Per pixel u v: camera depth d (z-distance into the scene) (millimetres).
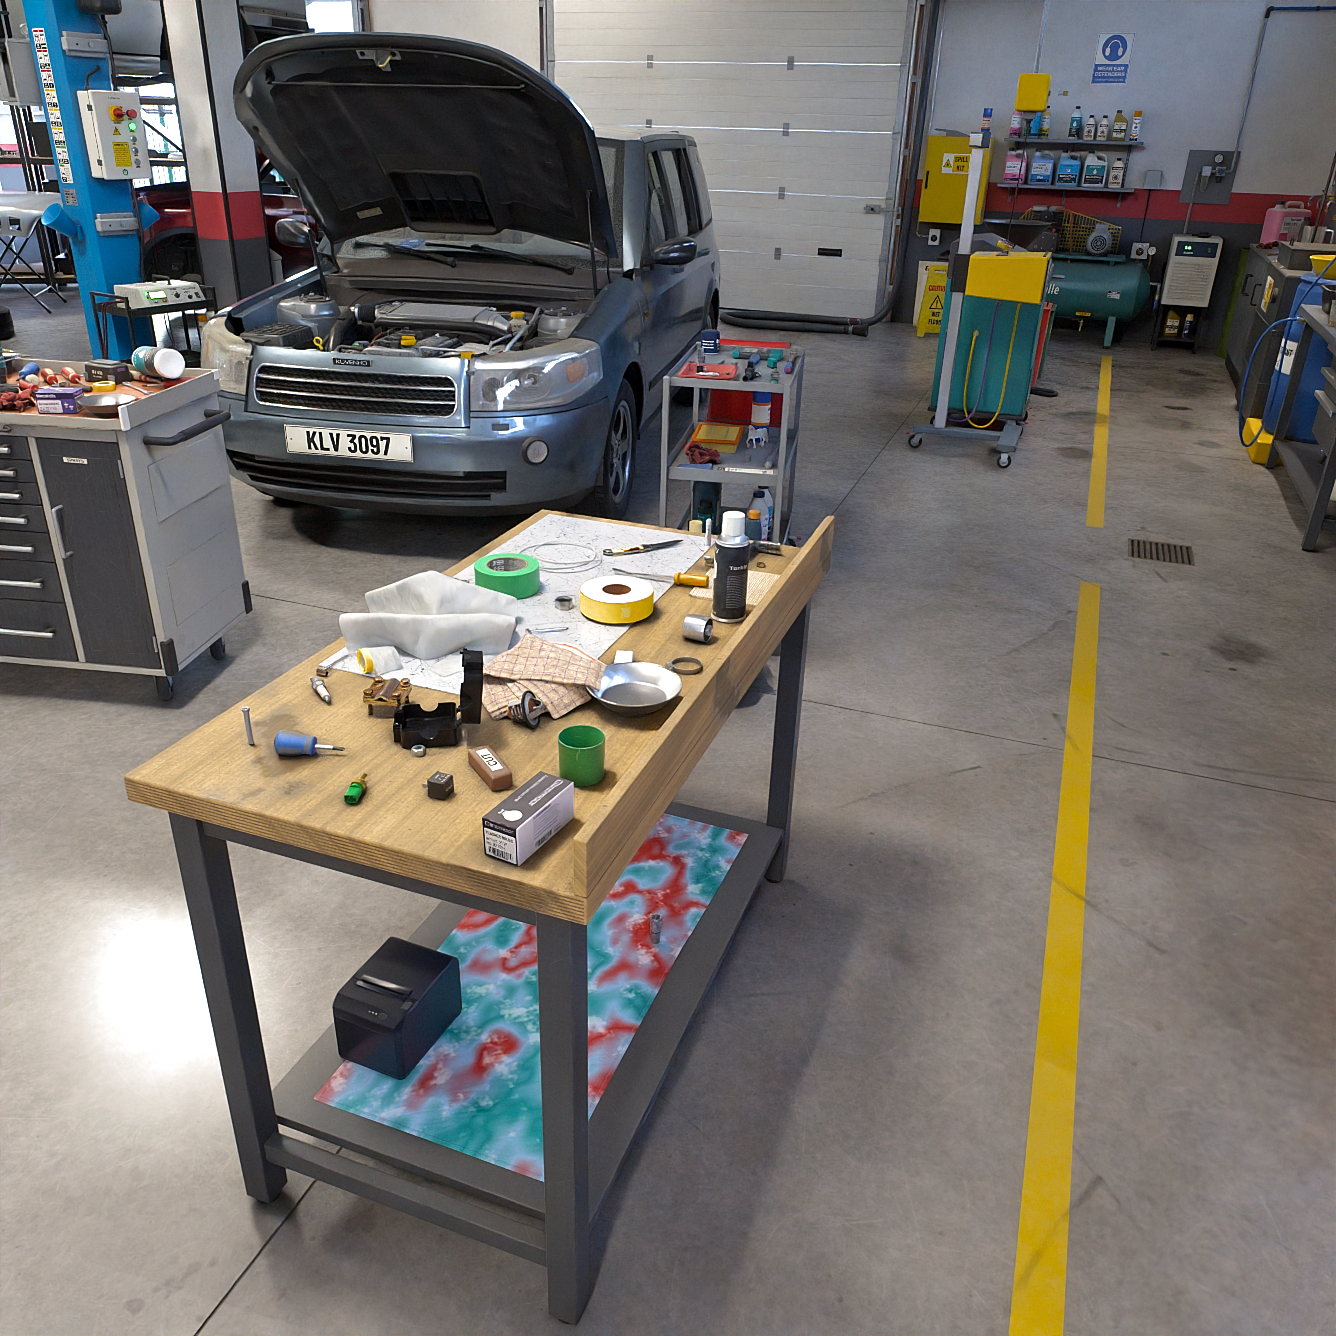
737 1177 1967
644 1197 1925
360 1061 1942
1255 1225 1907
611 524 2518
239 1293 1749
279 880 2696
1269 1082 2199
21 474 3123
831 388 8022
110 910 2578
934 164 9970
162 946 2472
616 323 4690
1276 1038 2308
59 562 3235
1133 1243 1870
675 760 1549
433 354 4588
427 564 4637
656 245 6096
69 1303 1728
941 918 2632
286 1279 1773
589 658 1807
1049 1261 1836
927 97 9660
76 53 5247
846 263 10750
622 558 2322
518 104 4298
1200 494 5854
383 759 1572
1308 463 5827
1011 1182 1973
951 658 3940
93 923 2536
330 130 4621
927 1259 1834
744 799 3076
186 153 5909
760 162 10651
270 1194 1875
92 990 2343
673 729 1513
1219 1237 1885
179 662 3388
